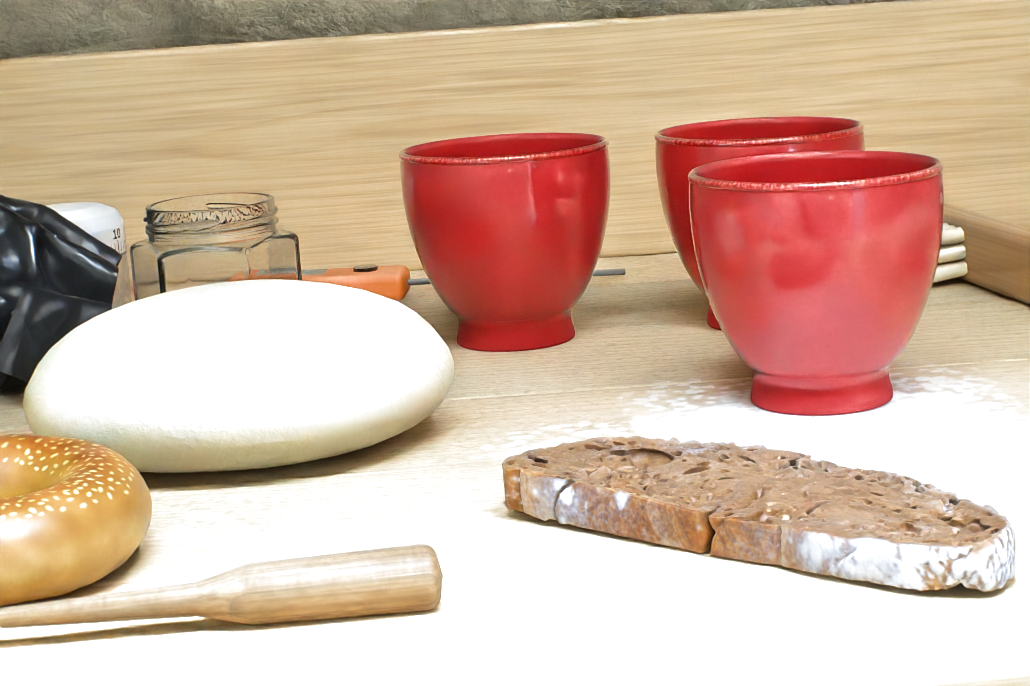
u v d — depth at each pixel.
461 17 1.148
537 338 0.900
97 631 0.560
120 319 0.735
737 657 0.510
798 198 0.707
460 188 0.865
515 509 0.641
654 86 1.117
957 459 0.676
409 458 0.727
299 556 0.617
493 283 0.880
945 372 0.808
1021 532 0.596
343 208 1.125
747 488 0.610
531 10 1.150
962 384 0.786
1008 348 0.844
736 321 0.742
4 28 1.137
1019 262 0.922
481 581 0.583
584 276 0.900
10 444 0.641
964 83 1.124
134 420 0.689
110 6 1.136
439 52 1.108
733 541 0.584
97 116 1.108
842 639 0.518
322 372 0.697
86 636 0.556
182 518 0.667
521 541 0.618
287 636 0.546
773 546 0.577
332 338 0.709
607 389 0.816
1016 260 0.925
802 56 1.117
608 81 1.116
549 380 0.838
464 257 0.877
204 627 0.558
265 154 1.117
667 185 0.899
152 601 0.548
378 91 1.111
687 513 0.593
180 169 1.116
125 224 1.122
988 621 0.523
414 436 0.759
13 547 0.567
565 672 0.507
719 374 0.830
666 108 1.120
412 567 0.552
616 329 0.936
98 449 0.629
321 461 0.730
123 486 0.603
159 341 0.707
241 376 0.691
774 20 1.112
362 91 1.111
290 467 0.725
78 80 1.103
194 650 0.540
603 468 0.644
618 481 0.631
